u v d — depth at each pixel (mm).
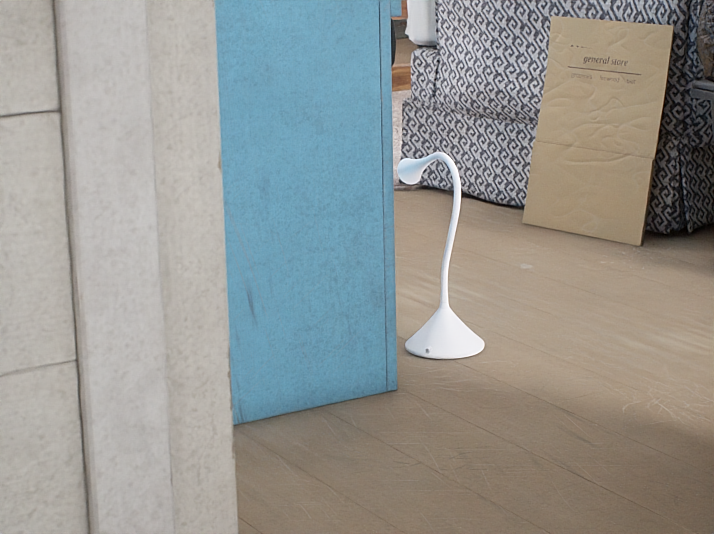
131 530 1361
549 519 1998
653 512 2011
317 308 2375
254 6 2229
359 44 2324
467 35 3662
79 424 1337
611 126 3345
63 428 1331
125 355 1326
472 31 3646
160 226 1374
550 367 2563
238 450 2249
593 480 2115
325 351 2397
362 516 2021
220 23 2209
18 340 1295
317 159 2326
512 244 3329
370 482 2127
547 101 3467
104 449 1333
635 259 3190
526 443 2248
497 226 3483
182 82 1358
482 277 3089
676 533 1949
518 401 2414
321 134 2322
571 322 2793
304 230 2339
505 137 3631
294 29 2267
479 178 3700
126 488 1350
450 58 3711
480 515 2016
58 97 1272
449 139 3758
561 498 2060
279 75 2269
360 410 2393
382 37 2341
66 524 1349
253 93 2255
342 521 2008
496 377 2522
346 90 2328
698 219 3368
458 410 2383
